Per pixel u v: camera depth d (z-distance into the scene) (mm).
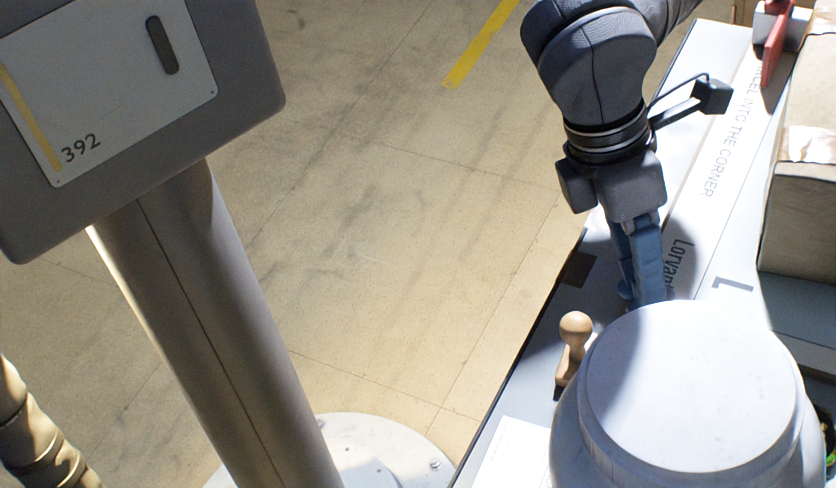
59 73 906
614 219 804
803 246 1001
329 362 2154
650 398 699
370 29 2847
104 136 969
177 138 1022
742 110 1213
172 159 1033
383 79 2704
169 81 978
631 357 723
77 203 994
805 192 956
